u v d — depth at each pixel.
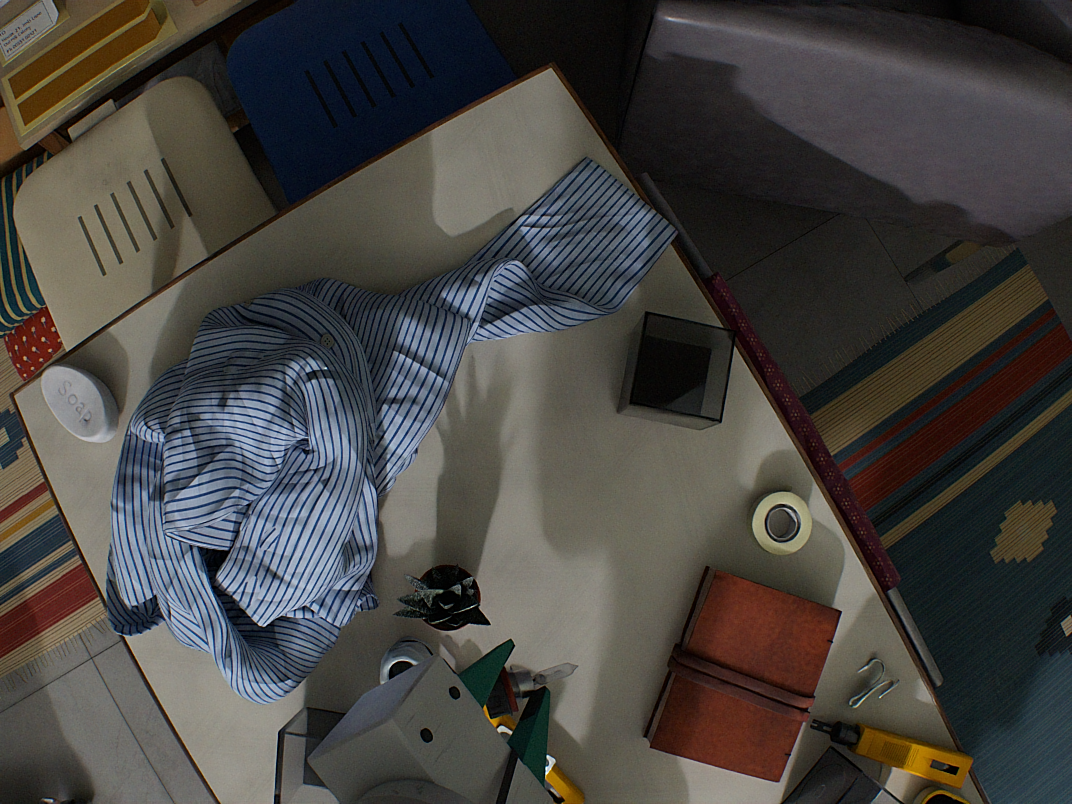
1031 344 1.436
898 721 0.649
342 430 0.546
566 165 0.705
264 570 0.567
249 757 0.646
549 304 0.667
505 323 0.667
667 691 0.640
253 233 0.699
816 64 0.765
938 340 1.436
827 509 0.671
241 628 0.621
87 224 0.929
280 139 0.938
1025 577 1.384
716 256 1.457
